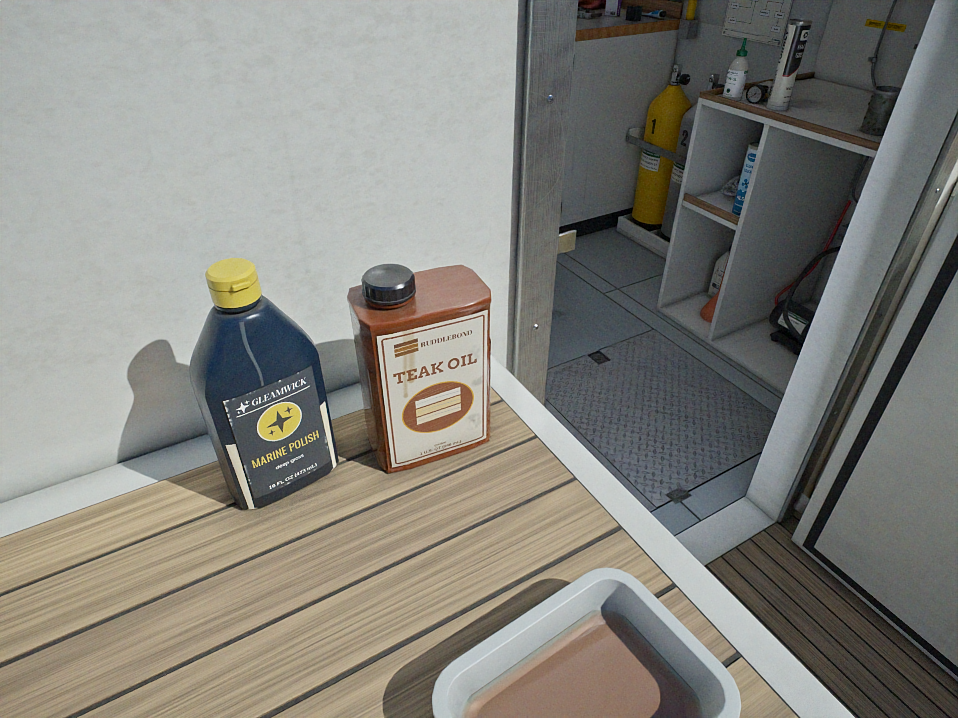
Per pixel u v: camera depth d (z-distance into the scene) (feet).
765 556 5.023
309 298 1.896
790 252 7.236
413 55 1.674
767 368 6.928
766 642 1.401
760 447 6.016
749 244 6.725
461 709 1.238
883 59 6.492
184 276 1.668
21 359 1.568
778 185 6.437
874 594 4.552
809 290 7.946
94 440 1.779
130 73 1.376
